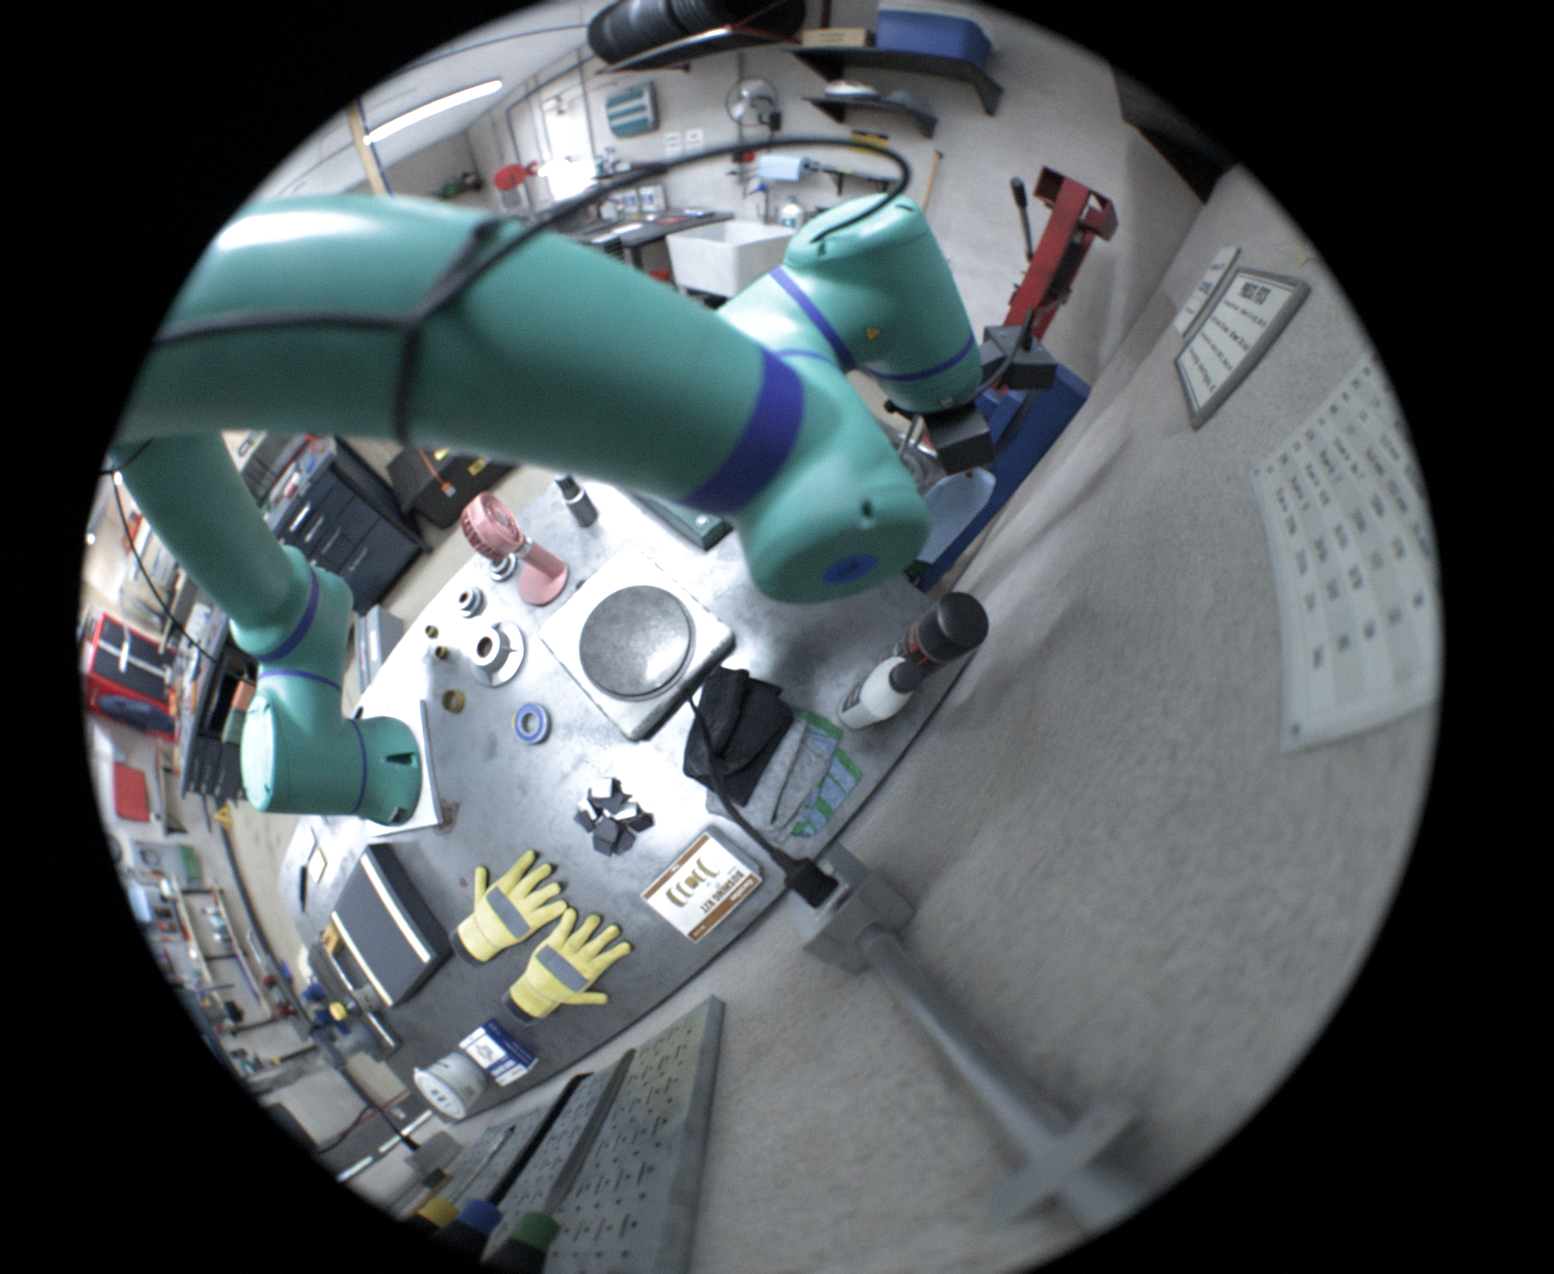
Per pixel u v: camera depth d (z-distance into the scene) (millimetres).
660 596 510
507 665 527
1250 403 93
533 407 86
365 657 1231
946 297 171
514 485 1756
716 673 519
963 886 195
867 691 407
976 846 218
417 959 326
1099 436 586
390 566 1406
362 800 340
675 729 518
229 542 112
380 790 374
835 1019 169
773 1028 201
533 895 421
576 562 595
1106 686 198
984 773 285
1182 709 117
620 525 617
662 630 496
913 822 336
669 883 402
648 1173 68
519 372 75
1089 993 67
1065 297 699
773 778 437
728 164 1073
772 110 631
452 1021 327
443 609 568
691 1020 262
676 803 488
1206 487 155
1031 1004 85
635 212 1533
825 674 545
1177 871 71
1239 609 97
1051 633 342
